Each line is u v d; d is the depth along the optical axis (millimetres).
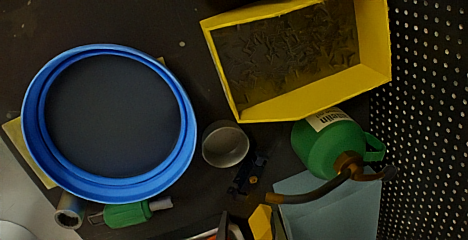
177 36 268
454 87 203
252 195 386
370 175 272
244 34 257
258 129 338
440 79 217
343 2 262
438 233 274
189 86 294
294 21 261
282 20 259
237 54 263
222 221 261
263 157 340
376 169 392
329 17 263
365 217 356
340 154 293
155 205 330
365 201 338
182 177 345
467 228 223
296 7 205
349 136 291
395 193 358
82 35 245
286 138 354
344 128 295
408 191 320
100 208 340
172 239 363
